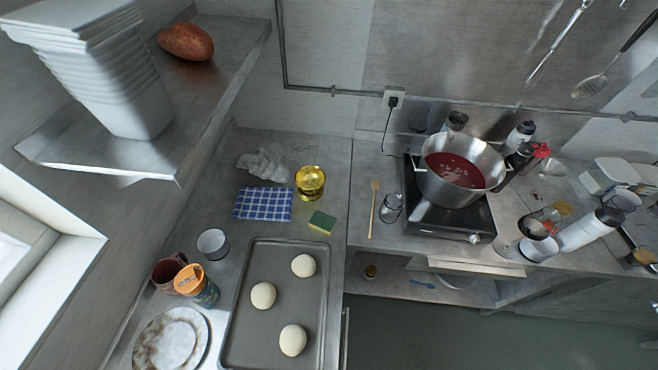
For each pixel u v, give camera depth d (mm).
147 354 711
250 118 1284
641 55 881
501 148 1163
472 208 972
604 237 1000
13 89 430
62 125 507
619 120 1084
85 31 340
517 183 1156
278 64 1047
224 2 891
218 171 1140
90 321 618
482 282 1577
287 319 783
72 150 482
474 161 1021
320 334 759
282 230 972
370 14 873
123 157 475
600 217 803
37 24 334
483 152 981
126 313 729
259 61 1045
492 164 951
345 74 1050
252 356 722
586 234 854
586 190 1144
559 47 888
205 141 547
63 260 606
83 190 568
